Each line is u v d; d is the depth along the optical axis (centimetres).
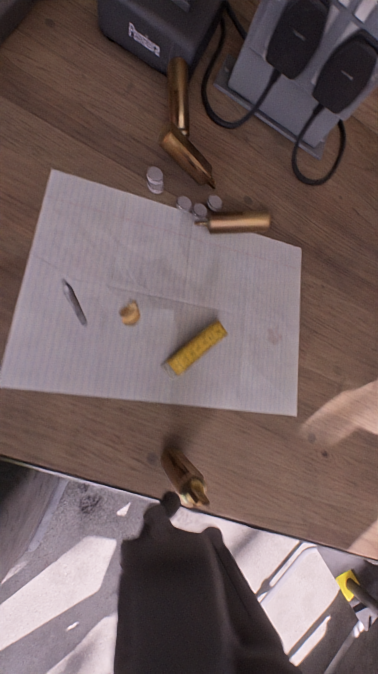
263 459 27.9
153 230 28.0
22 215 24.2
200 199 30.5
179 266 28.3
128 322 22.0
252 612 9.2
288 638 116.2
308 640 118.9
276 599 117.2
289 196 34.9
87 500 100.5
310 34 23.0
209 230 28.8
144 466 24.1
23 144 25.2
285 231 33.8
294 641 116.8
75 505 99.0
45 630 90.6
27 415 21.9
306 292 33.3
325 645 121.0
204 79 32.6
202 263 29.2
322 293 34.1
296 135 36.3
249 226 27.8
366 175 40.6
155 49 28.5
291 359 30.9
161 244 28.0
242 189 32.6
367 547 30.2
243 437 27.6
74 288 24.6
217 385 27.5
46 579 92.8
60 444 22.3
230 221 27.6
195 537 5.7
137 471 23.9
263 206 33.3
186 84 27.8
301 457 29.4
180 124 28.3
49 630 90.9
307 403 30.7
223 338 28.6
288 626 117.0
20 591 90.1
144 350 25.7
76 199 25.9
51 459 21.9
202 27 28.0
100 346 24.5
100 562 98.7
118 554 100.9
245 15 35.9
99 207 26.5
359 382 33.7
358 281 36.5
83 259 25.2
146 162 29.0
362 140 41.6
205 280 29.0
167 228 28.5
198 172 28.2
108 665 94.6
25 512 48.1
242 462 27.1
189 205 29.2
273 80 27.4
